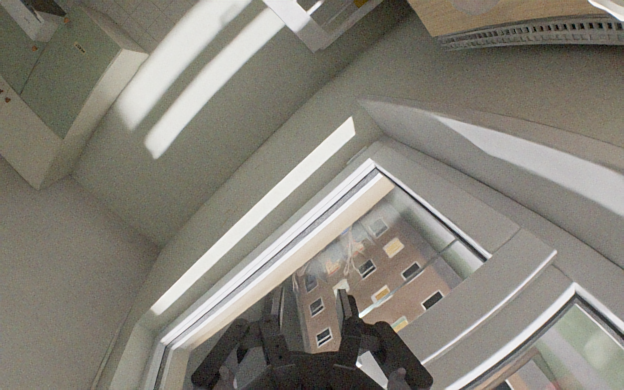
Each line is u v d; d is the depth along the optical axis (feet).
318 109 3.884
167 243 6.010
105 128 4.720
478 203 1.225
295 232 2.615
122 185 5.272
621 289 0.552
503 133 0.872
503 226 1.039
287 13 2.546
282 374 0.390
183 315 3.007
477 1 0.742
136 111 4.725
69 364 2.607
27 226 3.323
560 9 0.658
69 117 3.522
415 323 1.052
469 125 1.066
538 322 0.754
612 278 0.599
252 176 3.903
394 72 2.583
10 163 3.523
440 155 1.693
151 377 2.553
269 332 0.517
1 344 1.922
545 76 0.960
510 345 0.773
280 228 2.738
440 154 1.679
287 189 2.769
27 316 2.503
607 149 0.494
